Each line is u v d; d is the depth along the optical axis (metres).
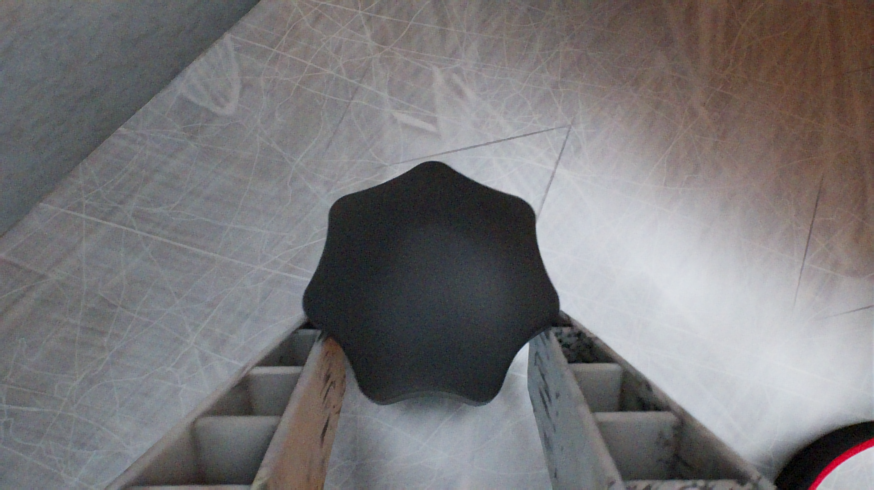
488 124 0.178
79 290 0.162
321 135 0.176
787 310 0.162
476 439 0.152
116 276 0.163
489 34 0.187
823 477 0.136
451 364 0.103
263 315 0.161
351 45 0.185
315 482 0.103
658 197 0.171
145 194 0.170
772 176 0.173
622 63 0.184
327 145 0.175
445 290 0.104
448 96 0.180
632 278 0.164
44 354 0.157
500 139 0.176
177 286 0.163
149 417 0.153
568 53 0.185
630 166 0.174
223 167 0.173
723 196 0.171
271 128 0.177
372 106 0.179
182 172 0.172
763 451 0.151
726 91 0.181
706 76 0.183
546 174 0.173
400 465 0.150
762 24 0.188
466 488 0.148
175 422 0.152
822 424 0.153
